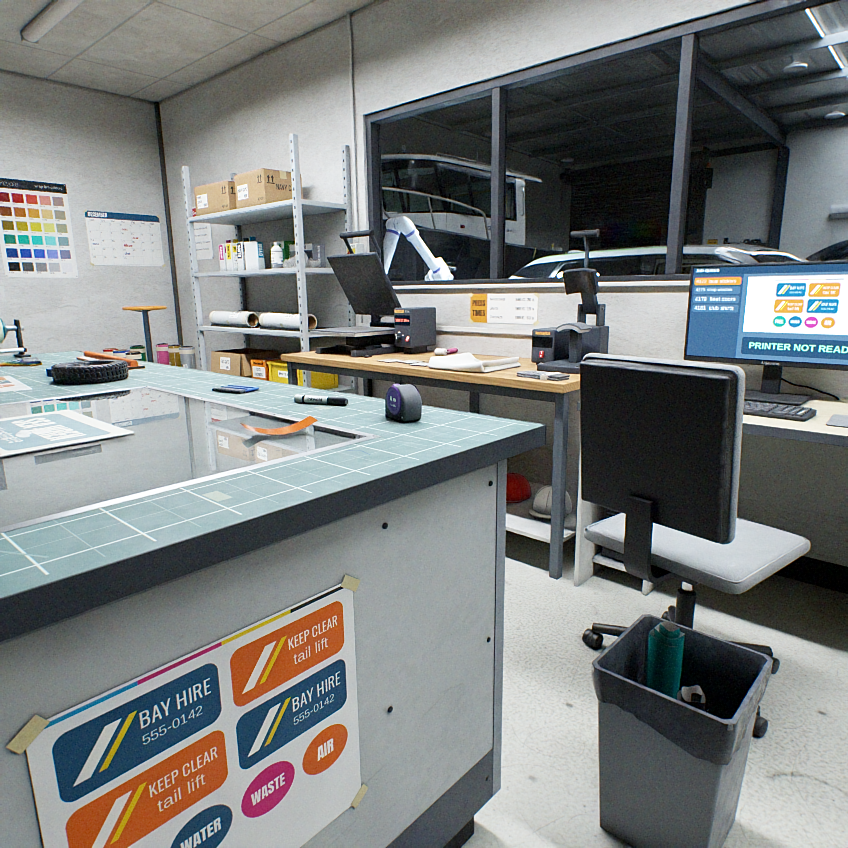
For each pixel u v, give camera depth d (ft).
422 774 3.590
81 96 15.464
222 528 2.173
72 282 15.907
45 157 15.077
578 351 8.619
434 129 47.556
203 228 16.325
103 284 16.467
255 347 15.653
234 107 14.488
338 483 2.659
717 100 37.111
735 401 4.423
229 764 2.542
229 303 16.125
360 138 11.904
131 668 2.178
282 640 2.658
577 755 5.043
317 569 2.761
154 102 16.751
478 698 3.930
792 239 49.303
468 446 3.251
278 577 2.604
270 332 12.710
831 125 46.343
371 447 3.257
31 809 1.993
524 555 8.815
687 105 7.975
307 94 12.705
